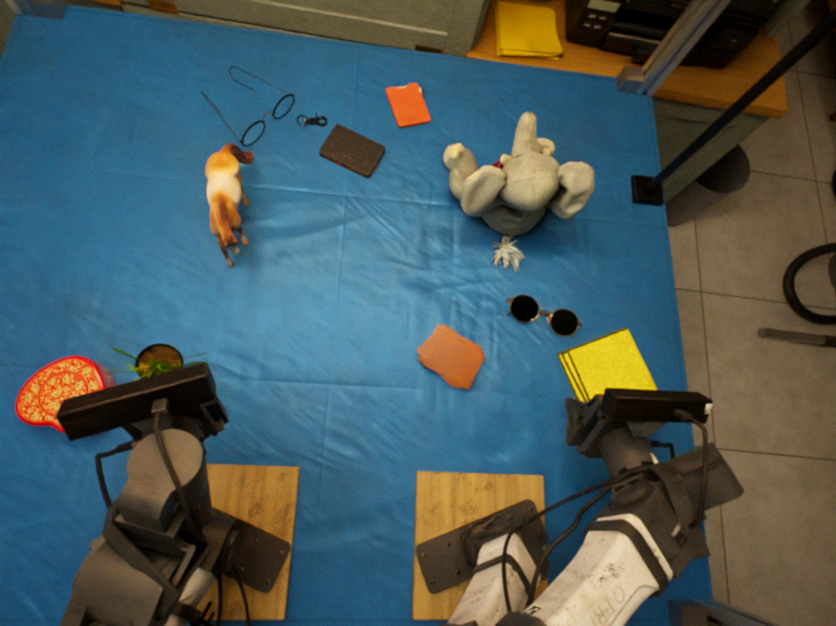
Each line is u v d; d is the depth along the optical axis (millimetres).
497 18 1156
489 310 865
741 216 2037
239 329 800
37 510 693
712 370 1824
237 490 722
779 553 1665
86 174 840
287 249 849
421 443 787
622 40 1143
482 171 731
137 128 876
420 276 867
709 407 557
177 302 799
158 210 839
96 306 781
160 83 908
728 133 1316
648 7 1067
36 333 758
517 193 751
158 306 794
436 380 818
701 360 1829
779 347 1887
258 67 944
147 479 390
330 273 847
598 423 607
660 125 1319
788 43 2359
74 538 689
